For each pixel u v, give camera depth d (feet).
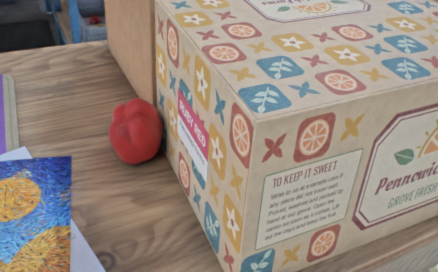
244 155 1.357
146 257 1.732
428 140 1.705
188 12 1.858
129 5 2.456
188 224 1.882
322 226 1.664
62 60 2.930
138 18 2.353
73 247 1.740
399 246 1.887
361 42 1.750
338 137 1.449
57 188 1.983
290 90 1.408
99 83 2.740
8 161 2.081
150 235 1.820
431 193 1.924
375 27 1.886
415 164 1.747
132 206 1.940
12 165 2.062
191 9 1.888
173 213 1.926
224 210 1.594
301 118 1.325
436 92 1.575
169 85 1.975
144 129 2.009
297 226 1.590
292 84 1.440
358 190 1.655
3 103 2.461
